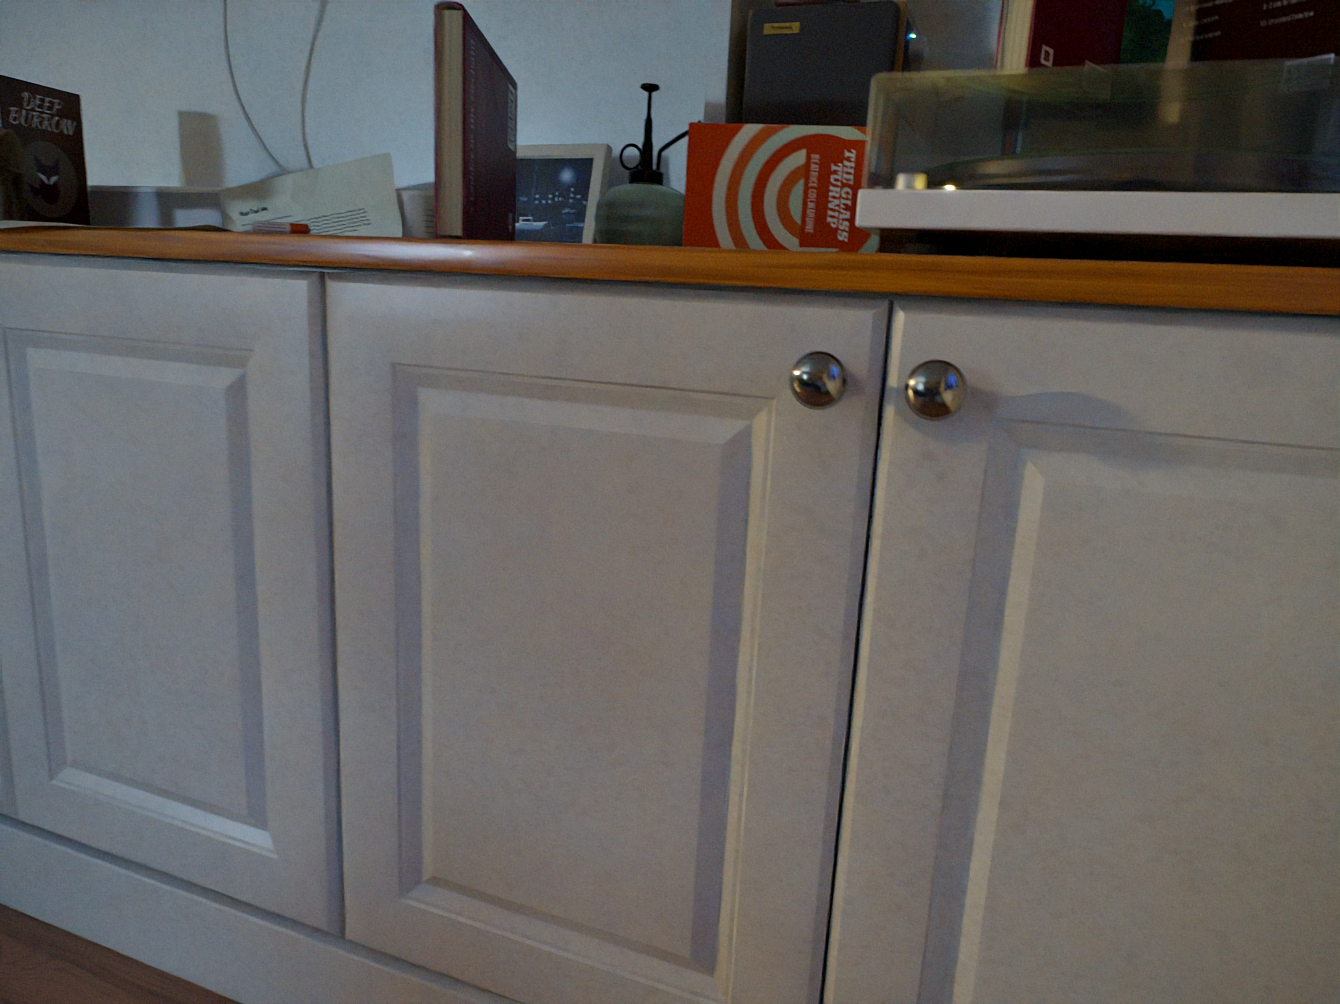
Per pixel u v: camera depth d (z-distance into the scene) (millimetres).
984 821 614
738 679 664
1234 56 640
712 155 715
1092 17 617
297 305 739
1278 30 614
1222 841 558
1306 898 546
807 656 634
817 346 592
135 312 806
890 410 584
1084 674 569
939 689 604
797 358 598
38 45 1327
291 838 855
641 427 652
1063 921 603
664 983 732
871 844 642
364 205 1047
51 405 868
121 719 915
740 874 685
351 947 860
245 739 856
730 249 585
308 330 740
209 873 908
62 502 888
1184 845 566
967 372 561
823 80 845
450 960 810
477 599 728
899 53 828
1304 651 523
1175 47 675
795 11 843
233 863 892
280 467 777
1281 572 520
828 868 662
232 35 1200
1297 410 502
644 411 654
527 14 1046
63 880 994
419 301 696
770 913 682
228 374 788
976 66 977
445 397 711
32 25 1324
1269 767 541
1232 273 487
